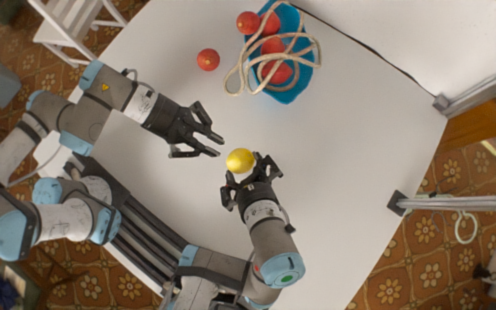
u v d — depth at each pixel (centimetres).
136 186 69.8
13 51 176.6
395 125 71.1
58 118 35.6
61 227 36.2
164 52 77.7
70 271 139.3
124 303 135.4
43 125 36.1
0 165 29.6
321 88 73.8
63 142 34.3
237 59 76.3
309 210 67.4
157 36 79.1
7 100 162.9
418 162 68.8
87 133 36.4
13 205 26.9
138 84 41.8
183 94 74.6
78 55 169.8
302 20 69.7
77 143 35.3
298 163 69.9
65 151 72.6
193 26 79.3
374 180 68.3
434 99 72.0
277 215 40.1
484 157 145.9
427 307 128.9
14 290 91.5
